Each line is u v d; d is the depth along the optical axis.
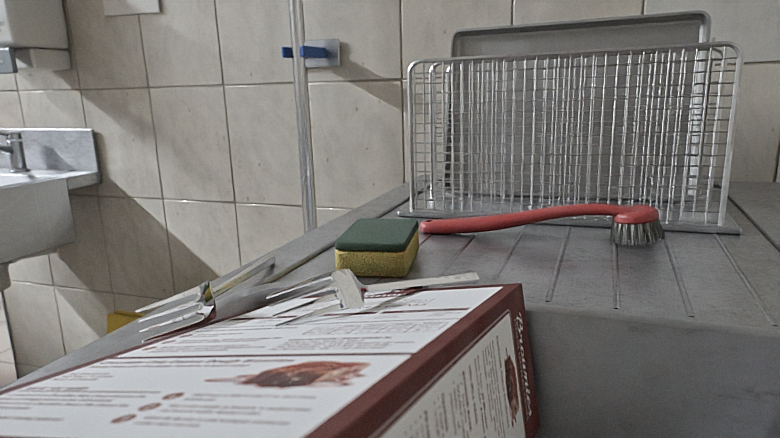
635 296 0.443
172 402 0.209
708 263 0.515
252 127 1.210
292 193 1.211
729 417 0.376
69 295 1.533
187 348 0.307
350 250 0.503
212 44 1.199
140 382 0.246
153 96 1.285
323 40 1.096
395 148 1.103
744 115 0.886
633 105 0.696
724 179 0.600
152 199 1.355
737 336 0.364
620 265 0.517
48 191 1.262
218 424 0.178
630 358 0.391
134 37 1.266
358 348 0.256
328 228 0.670
